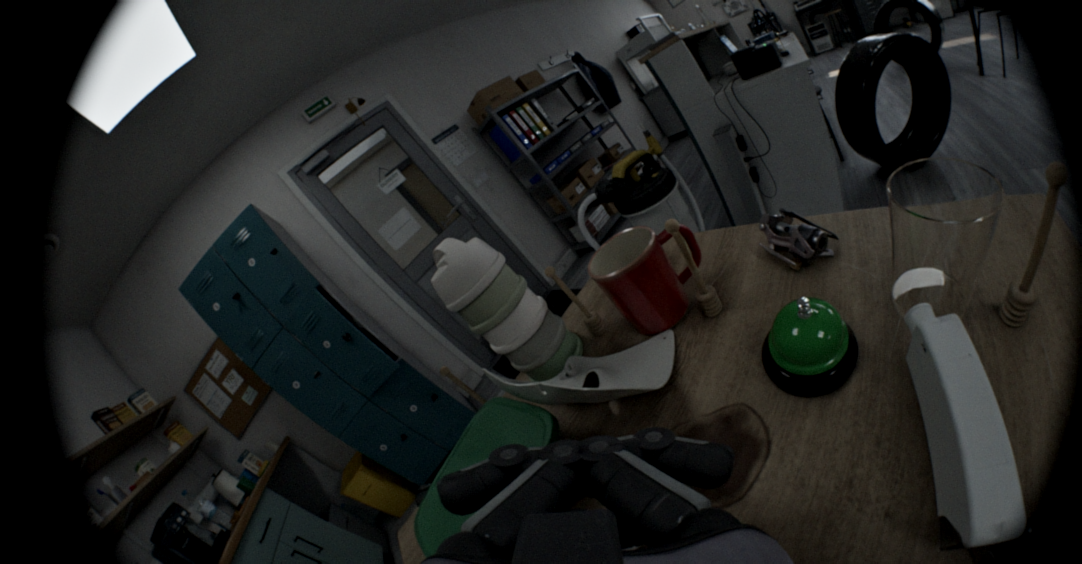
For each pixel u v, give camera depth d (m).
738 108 0.935
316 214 1.437
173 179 0.716
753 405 0.169
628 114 3.207
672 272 0.266
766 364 0.175
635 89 3.334
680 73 0.967
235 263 0.845
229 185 1.052
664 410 0.218
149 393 0.641
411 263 1.846
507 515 0.061
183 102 0.511
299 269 1.050
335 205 1.522
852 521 0.076
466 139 2.050
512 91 1.884
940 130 0.529
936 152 0.623
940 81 0.413
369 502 1.257
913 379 0.089
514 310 0.293
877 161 0.786
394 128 1.722
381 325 1.715
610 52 3.087
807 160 0.889
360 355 1.166
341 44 1.223
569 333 0.351
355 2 0.985
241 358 0.851
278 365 0.966
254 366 0.900
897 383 0.101
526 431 0.217
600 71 2.675
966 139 0.477
